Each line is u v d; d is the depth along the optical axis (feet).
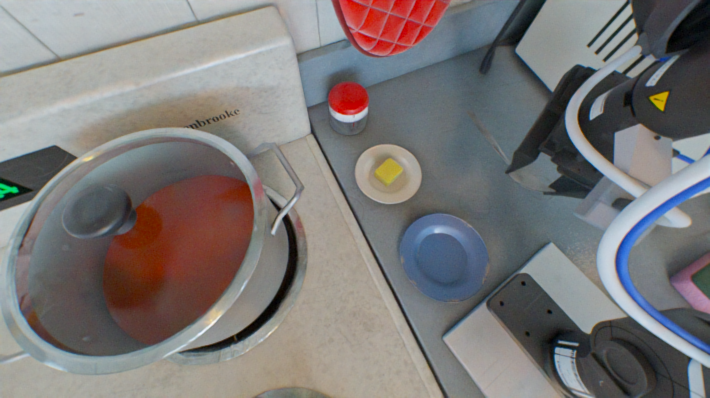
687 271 1.123
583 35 1.277
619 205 0.535
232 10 0.994
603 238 0.385
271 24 0.958
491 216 1.257
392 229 1.225
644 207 0.335
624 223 0.355
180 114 1.006
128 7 0.860
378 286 1.128
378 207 1.267
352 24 0.830
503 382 0.969
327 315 1.089
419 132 1.443
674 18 0.495
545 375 0.961
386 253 1.180
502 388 0.961
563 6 1.314
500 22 1.587
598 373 0.715
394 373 1.013
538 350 0.982
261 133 1.278
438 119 1.480
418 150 1.397
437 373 1.007
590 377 0.758
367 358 1.031
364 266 1.170
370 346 1.048
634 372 0.643
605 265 0.402
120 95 0.856
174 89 0.915
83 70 0.856
